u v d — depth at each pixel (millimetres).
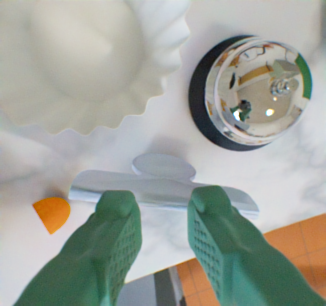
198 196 105
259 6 181
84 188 121
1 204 178
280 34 186
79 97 173
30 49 165
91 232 93
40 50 166
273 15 183
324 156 204
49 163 178
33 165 176
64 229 186
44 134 174
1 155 173
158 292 405
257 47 144
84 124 132
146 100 125
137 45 173
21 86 141
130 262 103
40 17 164
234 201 134
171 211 194
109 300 81
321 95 196
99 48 171
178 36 131
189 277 1213
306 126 198
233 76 144
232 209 106
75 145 178
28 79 153
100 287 80
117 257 85
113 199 102
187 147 189
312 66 192
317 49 191
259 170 199
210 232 88
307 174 204
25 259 185
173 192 131
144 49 173
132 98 151
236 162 195
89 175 133
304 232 1257
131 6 167
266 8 182
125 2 168
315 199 209
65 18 166
